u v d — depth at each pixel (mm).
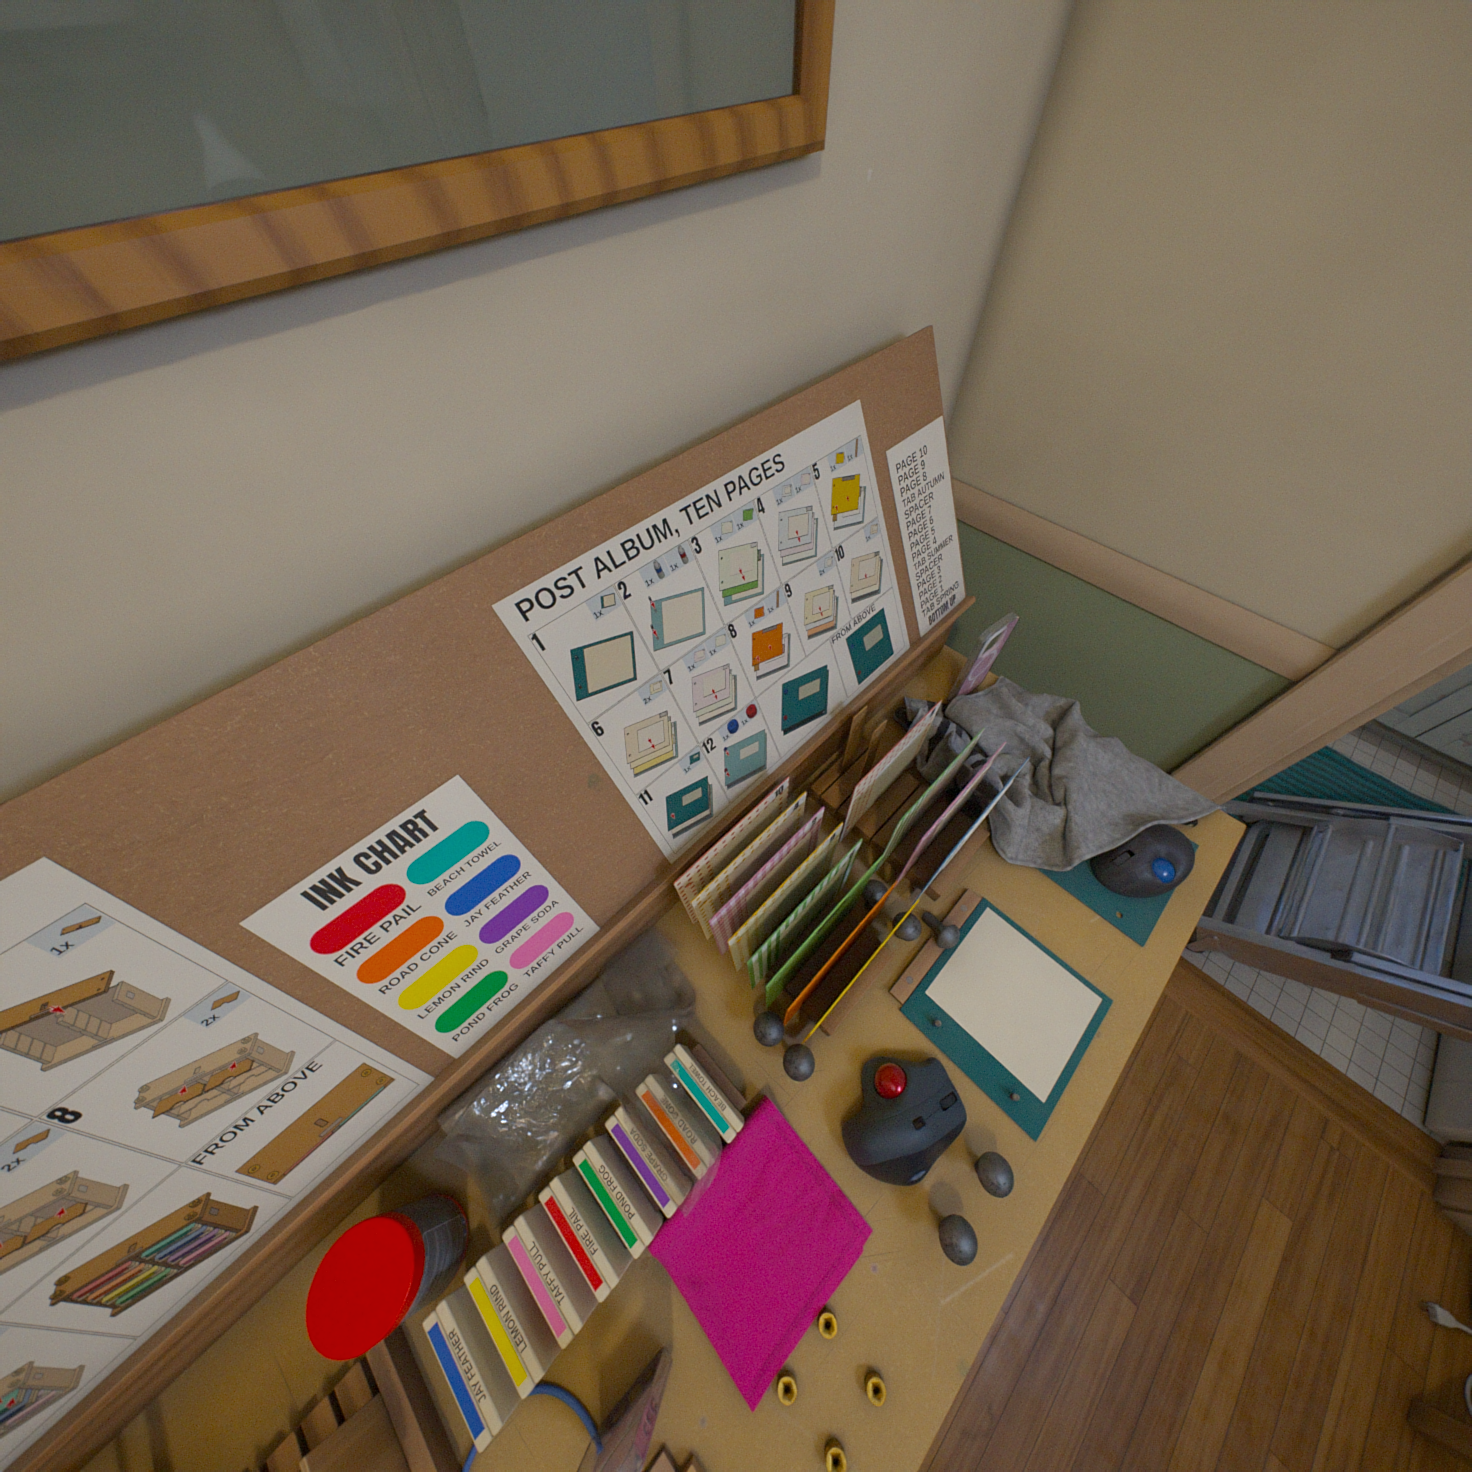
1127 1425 906
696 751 515
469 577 355
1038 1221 469
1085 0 487
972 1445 897
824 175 414
